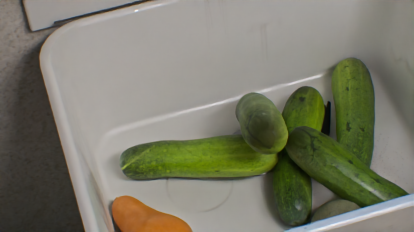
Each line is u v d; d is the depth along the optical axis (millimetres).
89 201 934
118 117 1168
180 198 1116
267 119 1020
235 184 1123
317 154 1052
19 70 1126
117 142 1167
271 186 1119
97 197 1015
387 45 1171
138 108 1167
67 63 1084
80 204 932
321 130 1147
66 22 1082
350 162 1050
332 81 1173
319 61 1200
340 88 1152
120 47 1103
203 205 1108
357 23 1175
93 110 1142
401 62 1146
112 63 1115
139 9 1080
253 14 1126
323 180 1056
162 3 1084
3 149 1214
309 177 1090
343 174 1046
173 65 1141
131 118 1174
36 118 1191
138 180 1133
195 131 1171
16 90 1148
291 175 1077
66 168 1275
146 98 1161
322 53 1193
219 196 1115
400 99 1165
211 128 1173
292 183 1073
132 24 1088
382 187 1047
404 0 1112
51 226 1354
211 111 1188
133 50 1111
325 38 1179
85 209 927
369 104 1134
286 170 1083
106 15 1075
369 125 1119
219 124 1176
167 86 1158
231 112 1186
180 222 1026
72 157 963
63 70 1078
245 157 1081
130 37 1098
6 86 1138
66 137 978
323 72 1211
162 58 1130
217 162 1091
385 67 1187
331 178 1050
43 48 1053
